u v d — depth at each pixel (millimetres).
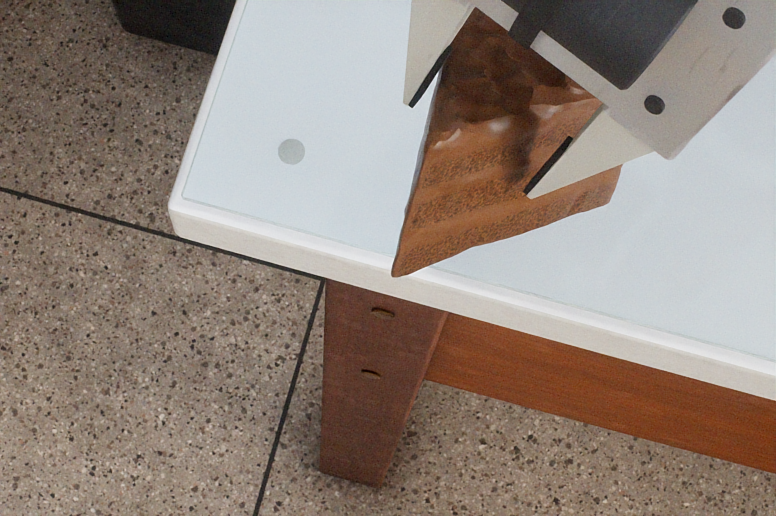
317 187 608
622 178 617
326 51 626
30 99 1411
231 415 1334
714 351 598
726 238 612
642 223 612
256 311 1364
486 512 1322
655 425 825
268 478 1320
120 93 1418
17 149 1395
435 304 629
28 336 1344
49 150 1397
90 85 1419
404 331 709
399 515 1317
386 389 860
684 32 375
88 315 1353
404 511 1318
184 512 1306
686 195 617
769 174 622
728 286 606
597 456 1343
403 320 688
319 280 1376
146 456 1318
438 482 1328
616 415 827
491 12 409
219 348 1351
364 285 631
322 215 605
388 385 847
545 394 823
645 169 619
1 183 1385
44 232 1373
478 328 721
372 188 609
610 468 1340
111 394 1333
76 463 1313
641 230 611
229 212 603
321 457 1226
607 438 1348
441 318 668
